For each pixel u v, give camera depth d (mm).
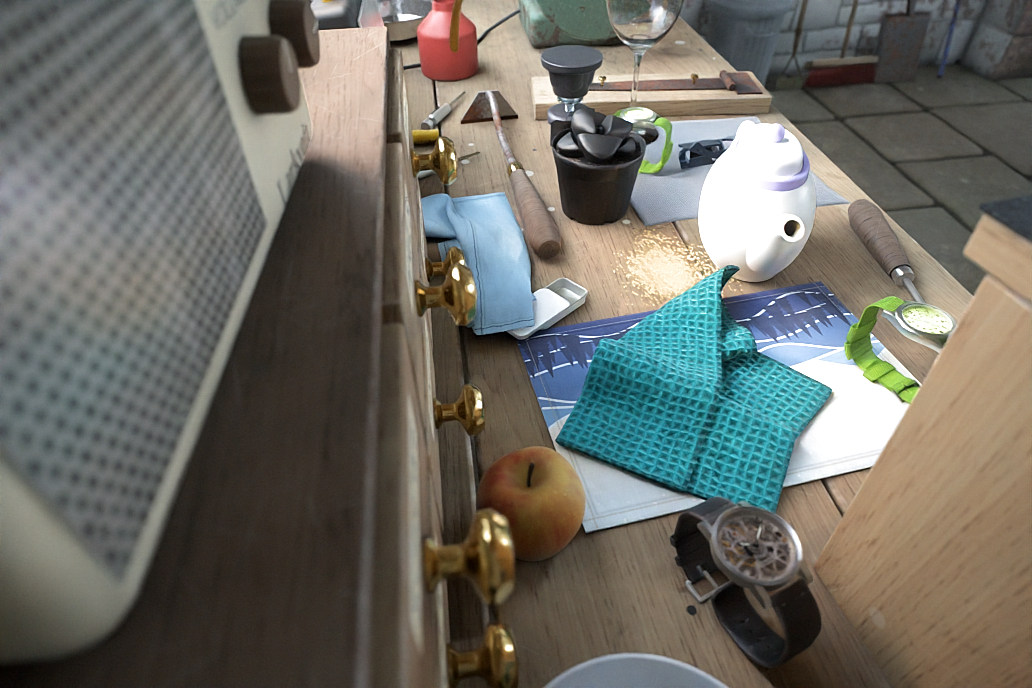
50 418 117
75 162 128
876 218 595
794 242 499
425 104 864
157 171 160
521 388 479
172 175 168
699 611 354
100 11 139
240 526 170
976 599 262
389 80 428
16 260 111
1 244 107
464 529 393
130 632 150
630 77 865
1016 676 250
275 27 252
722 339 489
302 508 173
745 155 525
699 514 333
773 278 573
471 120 816
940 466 266
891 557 305
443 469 426
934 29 3226
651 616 353
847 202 664
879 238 580
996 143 2672
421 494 248
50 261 119
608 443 430
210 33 197
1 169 108
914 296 538
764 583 296
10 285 109
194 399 173
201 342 179
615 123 597
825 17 3112
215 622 151
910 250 602
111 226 139
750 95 816
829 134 2753
